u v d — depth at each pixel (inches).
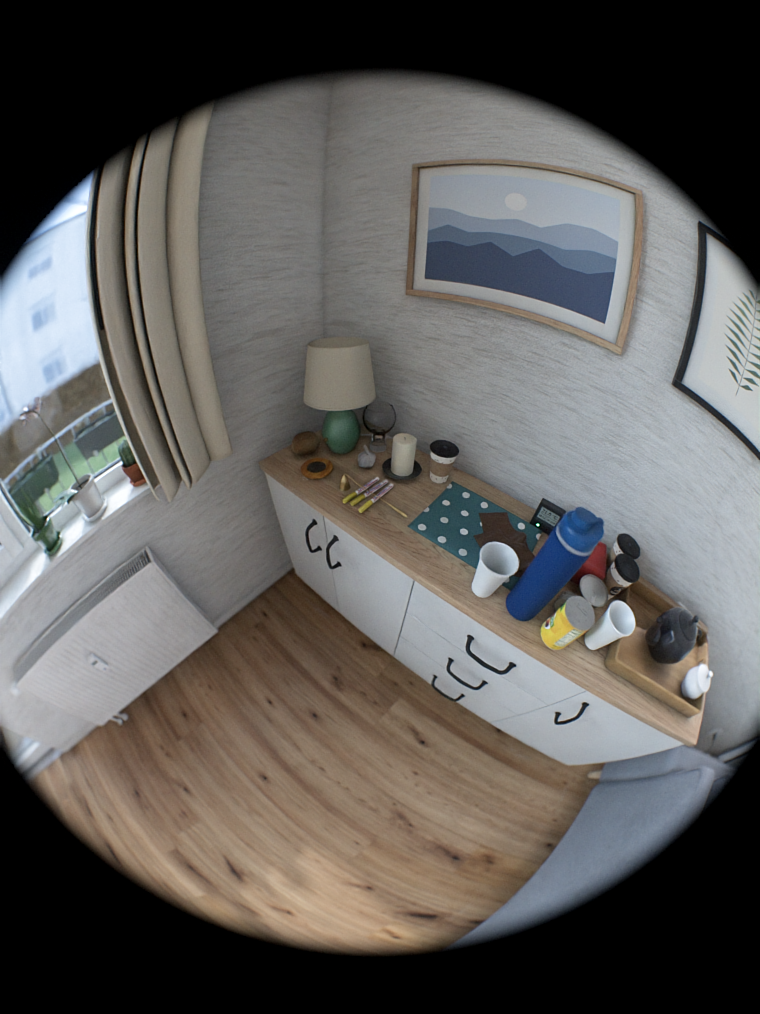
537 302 18.11
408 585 26.91
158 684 37.99
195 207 10.50
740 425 8.60
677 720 10.51
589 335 16.48
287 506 37.18
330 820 25.66
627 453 19.95
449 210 16.33
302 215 22.30
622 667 15.25
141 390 18.53
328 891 13.99
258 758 32.39
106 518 23.50
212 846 16.89
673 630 13.80
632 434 18.72
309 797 28.49
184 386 22.10
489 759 33.15
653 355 13.51
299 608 54.00
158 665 34.04
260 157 11.95
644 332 13.02
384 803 28.47
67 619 20.46
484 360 25.68
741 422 8.40
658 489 18.72
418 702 41.64
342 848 21.66
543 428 25.41
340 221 23.55
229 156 9.63
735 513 11.71
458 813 26.32
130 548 28.68
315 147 14.12
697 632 12.37
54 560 18.02
